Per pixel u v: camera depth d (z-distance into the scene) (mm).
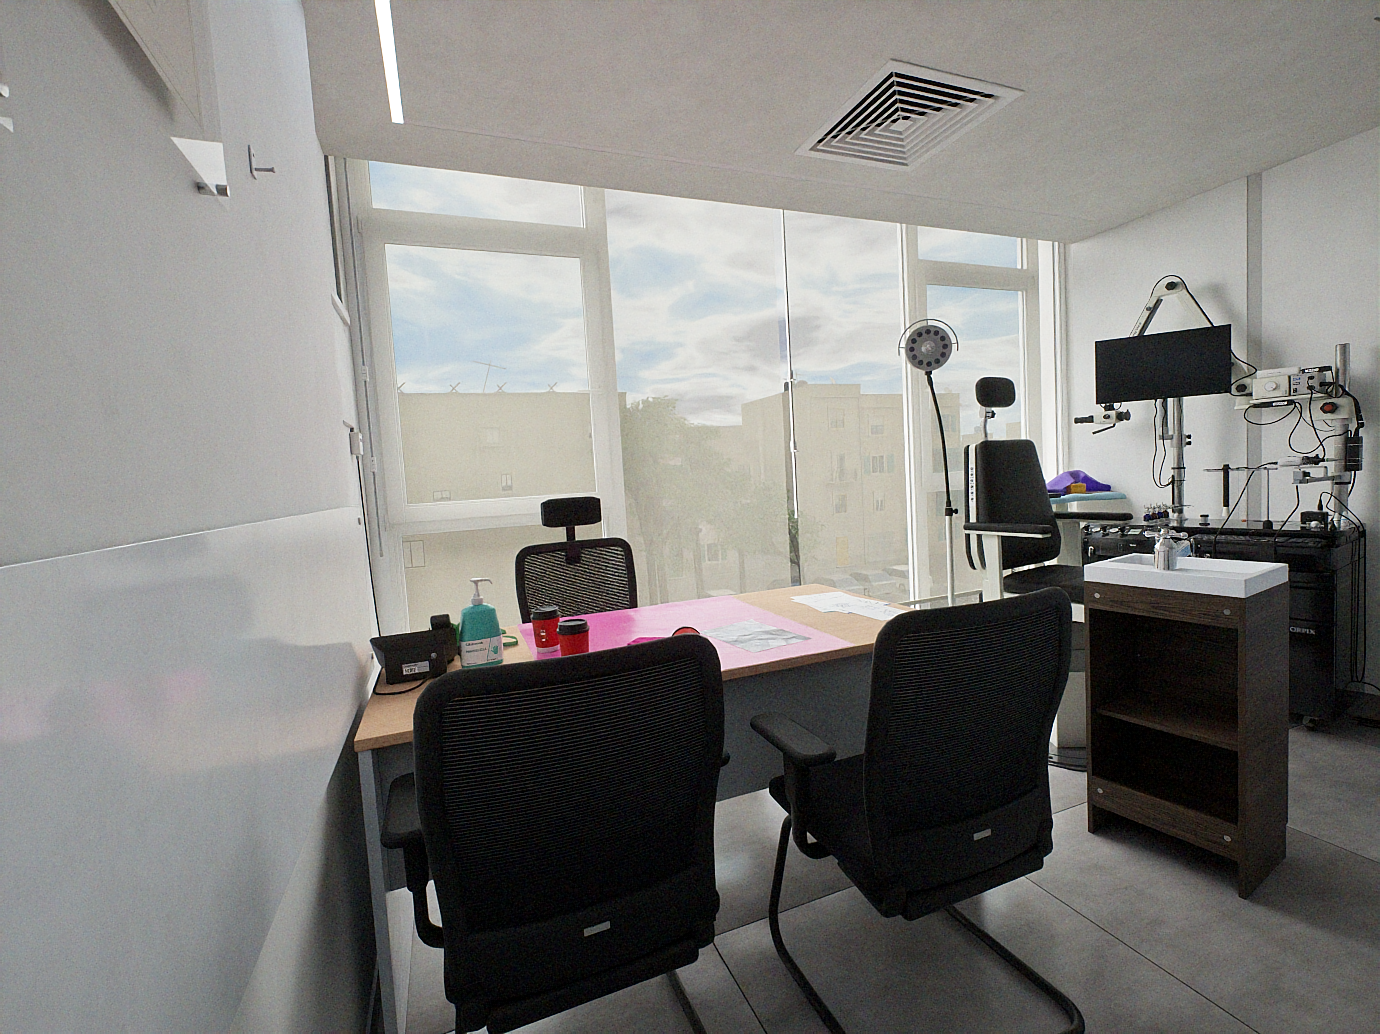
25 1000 329
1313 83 2266
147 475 563
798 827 1333
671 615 2182
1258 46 2035
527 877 1018
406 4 1651
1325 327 2815
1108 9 1824
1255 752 1681
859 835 1295
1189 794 1989
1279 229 2939
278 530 893
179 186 695
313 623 1062
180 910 507
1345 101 2401
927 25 1846
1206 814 1743
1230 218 3089
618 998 1473
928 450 3870
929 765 1201
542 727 954
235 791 647
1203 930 1575
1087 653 1966
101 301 509
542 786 974
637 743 1023
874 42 1907
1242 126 2545
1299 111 2454
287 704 864
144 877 456
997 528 2517
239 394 843
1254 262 3027
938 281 3853
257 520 876
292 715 885
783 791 1512
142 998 440
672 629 1980
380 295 2706
